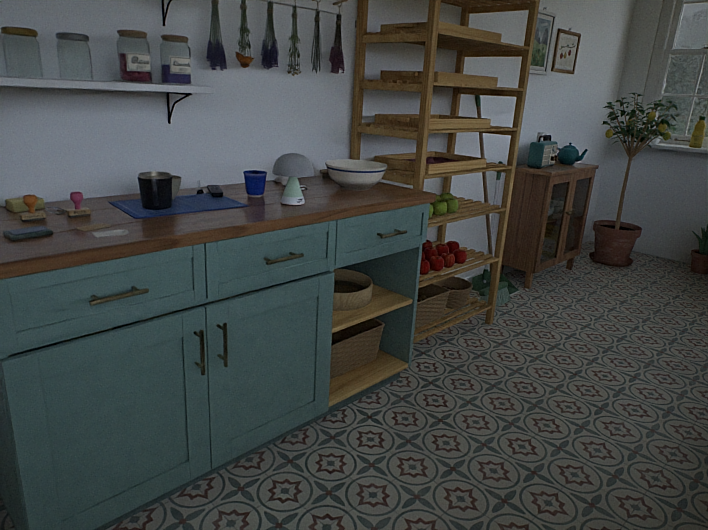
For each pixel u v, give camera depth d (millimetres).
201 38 1858
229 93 1987
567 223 3729
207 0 1839
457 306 2899
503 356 2667
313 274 1789
